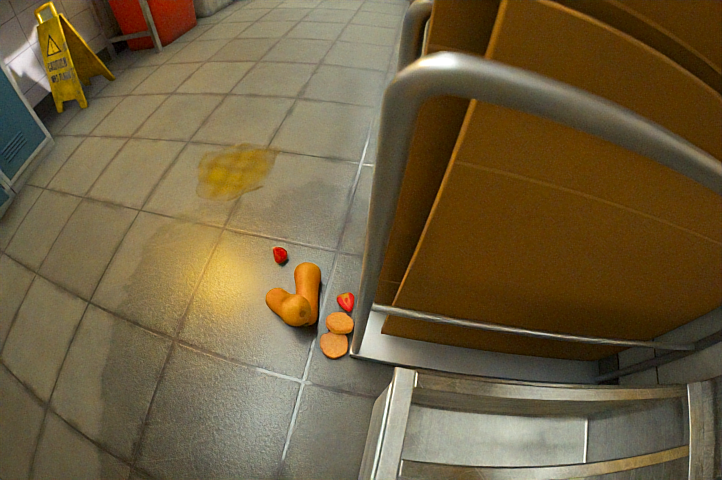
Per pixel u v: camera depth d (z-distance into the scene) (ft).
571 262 0.796
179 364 1.785
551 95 0.291
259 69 3.888
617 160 0.473
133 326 1.901
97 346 1.784
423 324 1.518
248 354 1.858
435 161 0.800
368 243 0.665
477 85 0.308
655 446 0.806
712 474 0.470
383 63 4.000
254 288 2.116
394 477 0.708
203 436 1.544
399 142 0.410
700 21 0.224
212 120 3.211
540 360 1.709
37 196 2.614
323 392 1.746
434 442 1.387
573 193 0.583
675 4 0.233
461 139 0.561
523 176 0.588
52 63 3.024
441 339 1.695
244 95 3.494
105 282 2.077
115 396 1.606
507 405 1.198
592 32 0.308
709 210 0.452
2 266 2.069
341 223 2.437
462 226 0.783
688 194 0.452
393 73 3.832
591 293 0.919
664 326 1.027
